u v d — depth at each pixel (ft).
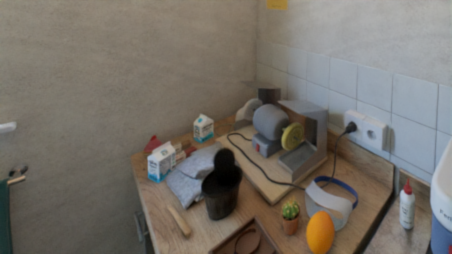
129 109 2.995
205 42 3.707
